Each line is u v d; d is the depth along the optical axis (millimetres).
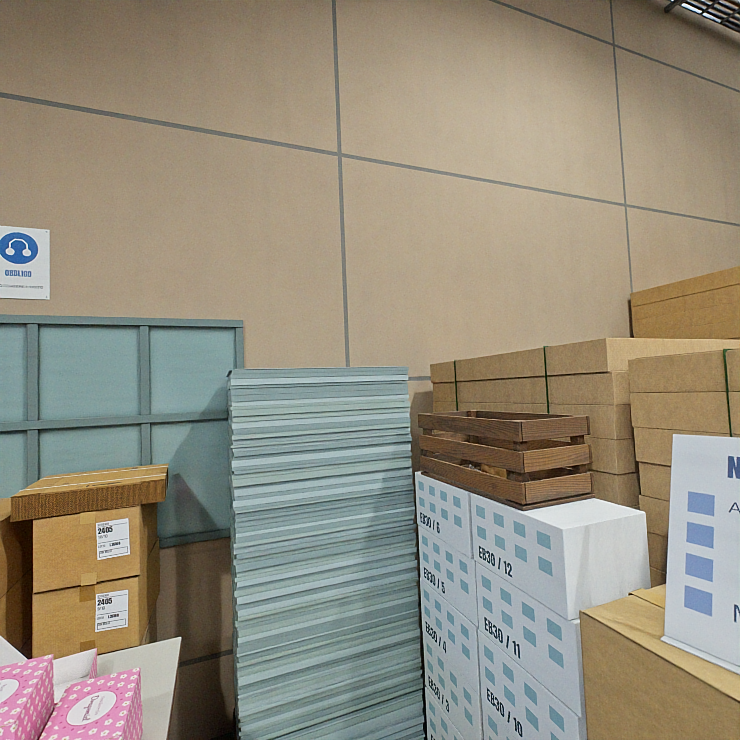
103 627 1475
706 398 1101
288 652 1587
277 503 1602
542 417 1430
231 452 1749
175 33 2162
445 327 2646
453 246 2706
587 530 1028
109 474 1720
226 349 2150
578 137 3180
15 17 1912
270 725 1554
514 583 1174
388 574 1757
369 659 1696
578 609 1003
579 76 3224
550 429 1203
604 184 3251
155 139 2096
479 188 2810
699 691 706
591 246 3159
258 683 1543
